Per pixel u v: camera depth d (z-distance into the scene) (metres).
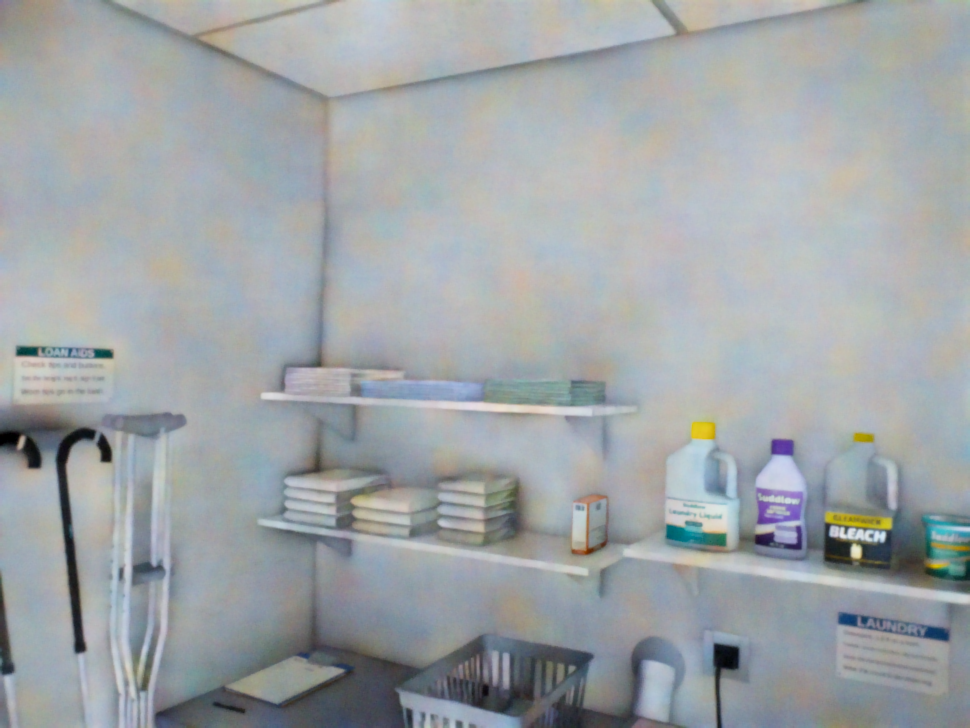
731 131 2.155
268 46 2.361
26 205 1.942
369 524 2.344
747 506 2.118
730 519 1.963
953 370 1.896
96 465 2.110
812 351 2.047
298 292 2.731
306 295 2.764
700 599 2.174
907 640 1.929
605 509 2.235
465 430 2.540
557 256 2.396
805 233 2.060
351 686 2.445
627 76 2.300
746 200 2.133
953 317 1.897
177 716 2.209
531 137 2.445
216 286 2.434
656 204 2.252
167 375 2.292
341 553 2.711
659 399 2.238
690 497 1.996
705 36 2.193
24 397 1.943
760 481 1.942
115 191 2.143
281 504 2.680
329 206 2.825
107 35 2.115
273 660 2.662
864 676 1.973
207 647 2.429
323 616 2.807
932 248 1.921
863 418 1.987
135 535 2.212
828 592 2.019
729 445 2.143
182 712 2.235
